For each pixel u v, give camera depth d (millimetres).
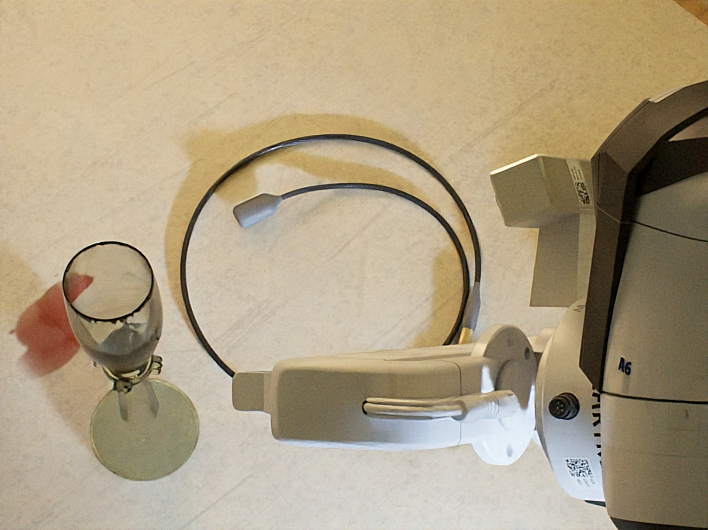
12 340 1034
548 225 817
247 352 1031
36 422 1011
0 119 1103
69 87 1114
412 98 1111
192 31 1134
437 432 767
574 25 1137
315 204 1076
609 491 688
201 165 1089
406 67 1122
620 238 669
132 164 1089
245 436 1008
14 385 1021
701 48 1129
